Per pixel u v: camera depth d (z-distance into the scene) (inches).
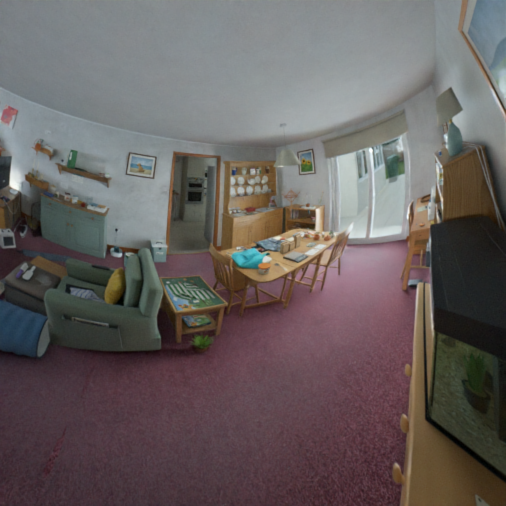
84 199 75.30
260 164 127.81
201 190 178.34
